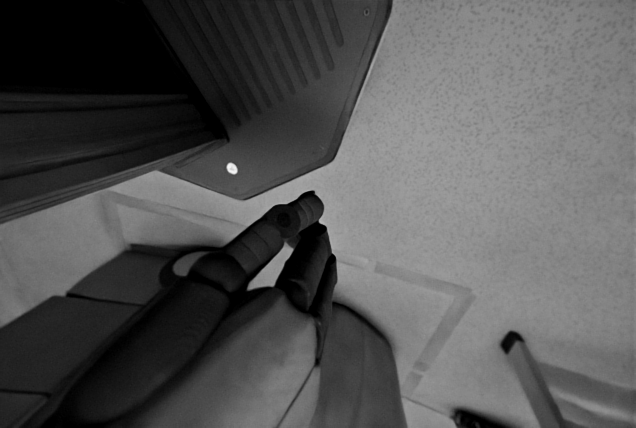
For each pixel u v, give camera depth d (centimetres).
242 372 7.4
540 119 57.5
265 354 7.9
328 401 65.4
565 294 74.6
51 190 22.5
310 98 39.7
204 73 41.2
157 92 35.8
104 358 7.3
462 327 86.8
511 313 80.7
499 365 90.7
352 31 35.2
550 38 52.1
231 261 9.4
